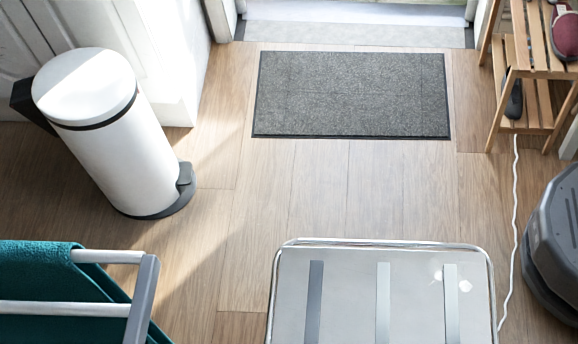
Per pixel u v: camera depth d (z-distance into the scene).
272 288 0.592
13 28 1.429
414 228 1.678
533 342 1.534
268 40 1.989
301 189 1.727
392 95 1.883
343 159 1.778
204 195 1.711
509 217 1.701
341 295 0.590
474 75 1.940
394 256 0.611
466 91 1.909
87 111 1.278
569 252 1.362
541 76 1.503
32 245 0.550
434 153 1.796
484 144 1.816
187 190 1.703
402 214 1.697
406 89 1.895
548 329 1.551
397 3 2.078
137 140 1.411
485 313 0.585
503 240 1.667
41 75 1.319
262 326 1.537
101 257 0.559
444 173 1.764
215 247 1.636
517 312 1.571
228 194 1.714
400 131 1.819
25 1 1.350
